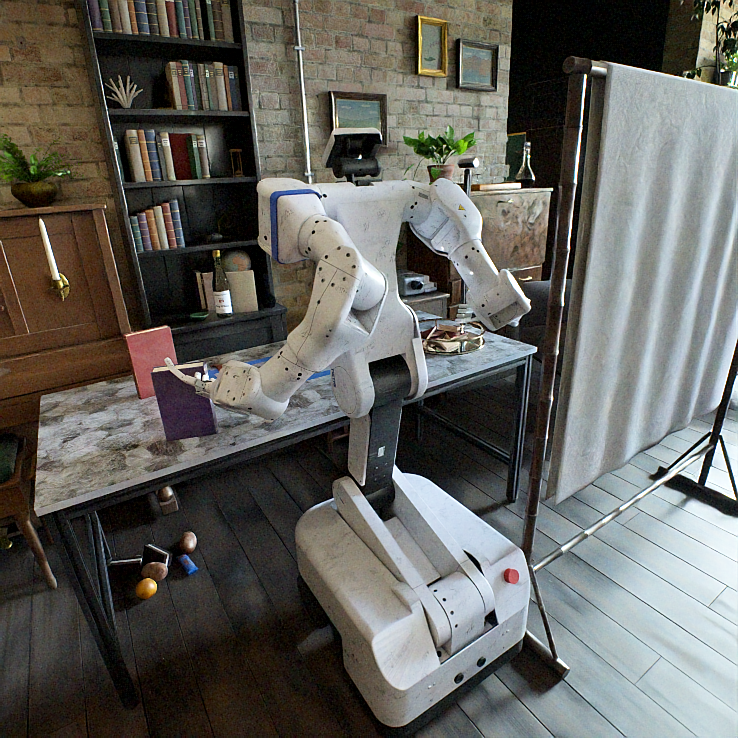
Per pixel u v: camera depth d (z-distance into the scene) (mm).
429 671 1099
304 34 2285
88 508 1044
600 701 1239
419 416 2513
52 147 1886
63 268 1747
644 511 1950
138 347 1431
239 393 845
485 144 3113
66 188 1956
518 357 1735
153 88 2002
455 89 2858
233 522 2005
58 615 1571
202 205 2262
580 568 1685
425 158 2893
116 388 1575
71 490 1034
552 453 1270
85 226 1740
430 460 2393
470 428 2680
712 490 2003
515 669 1342
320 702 1278
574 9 4984
